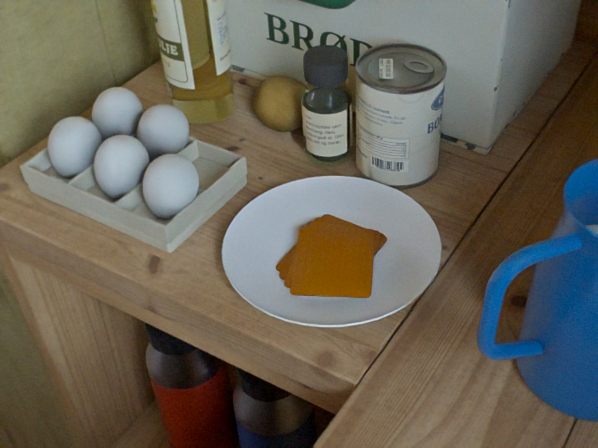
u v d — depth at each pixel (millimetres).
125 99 693
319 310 592
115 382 965
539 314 511
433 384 558
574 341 492
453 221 678
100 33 825
